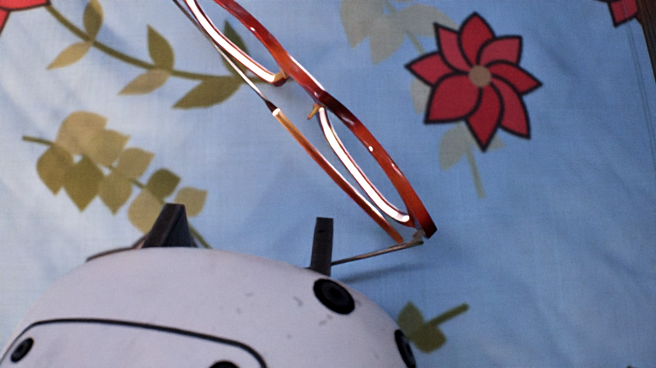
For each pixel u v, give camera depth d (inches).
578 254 7.11
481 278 6.92
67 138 6.85
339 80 7.36
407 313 6.74
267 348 2.10
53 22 7.20
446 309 6.79
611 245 7.18
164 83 7.14
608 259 7.13
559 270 7.03
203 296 2.27
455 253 6.96
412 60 7.53
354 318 2.52
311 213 6.92
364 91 7.36
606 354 6.83
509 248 7.04
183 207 3.86
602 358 6.81
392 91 7.39
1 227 6.50
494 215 7.13
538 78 7.66
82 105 6.97
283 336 2.18
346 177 7.06
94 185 6.74
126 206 6.72
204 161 6.95
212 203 6.83
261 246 6.77
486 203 7.15
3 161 6.69
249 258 2.66
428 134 7.30
